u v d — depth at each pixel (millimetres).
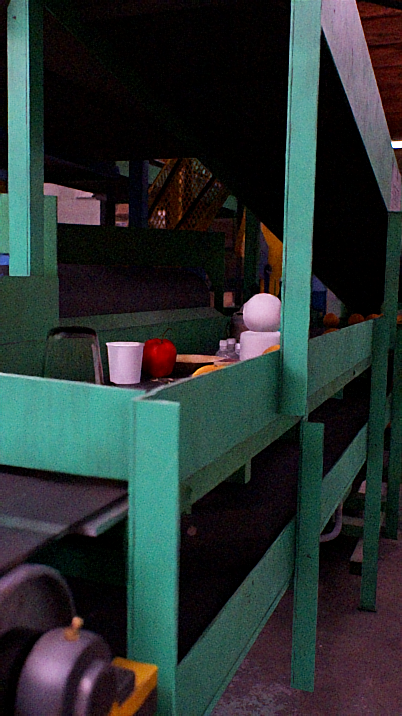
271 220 2513
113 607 906
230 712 1560
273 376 993
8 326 1116
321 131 1658
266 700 1607
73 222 9973
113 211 2939
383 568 2368
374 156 1809
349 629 1946
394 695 1637
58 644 450
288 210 987
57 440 647
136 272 1720
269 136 1715
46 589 518
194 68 1397
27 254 1171
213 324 2009
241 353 1426
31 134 1153
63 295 1345
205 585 977
